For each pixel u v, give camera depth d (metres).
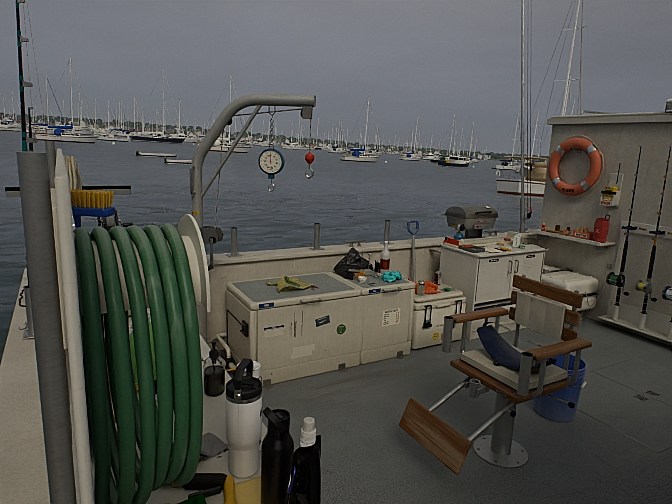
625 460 2.741
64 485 0.504
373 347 3.837
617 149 4.748
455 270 4.484
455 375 3.698
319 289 3.635
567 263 5.309
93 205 1.501
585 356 4.141
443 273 4.631
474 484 2.495
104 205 1.500
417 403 2.603
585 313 5.164
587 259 5.102
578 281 4.799
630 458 2.760
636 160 4.599
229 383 1.196
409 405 2.641
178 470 0.723
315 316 3.513
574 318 2.532
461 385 2.717
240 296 3.431
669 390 3.590
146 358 0.651
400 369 3.764
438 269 4.946
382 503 2.337
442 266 4.636
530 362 2.269
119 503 0.692
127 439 0.642
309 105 3.159
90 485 0.506
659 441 2.937
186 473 0.742
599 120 4.834
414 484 2.478
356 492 2.405
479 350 2.809
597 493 2.464
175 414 0.678
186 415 0.679
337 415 3.086
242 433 1.167
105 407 0.647
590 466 2.676
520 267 4.530
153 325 0.657
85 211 1.501
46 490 1.250
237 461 1.190
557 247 5.404
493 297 4.429
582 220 5.121
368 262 4.165
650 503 2.407
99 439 0.652
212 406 1.526
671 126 4.316
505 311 2.913
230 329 3.703
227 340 3.773
